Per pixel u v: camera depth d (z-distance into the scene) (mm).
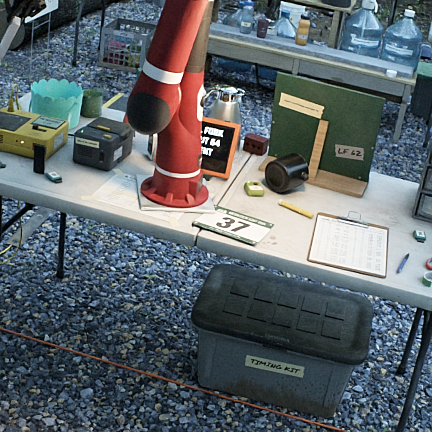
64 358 2980
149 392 2885
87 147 2629
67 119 2870
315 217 2572
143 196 2508
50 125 2716
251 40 5362
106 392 2855
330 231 2490
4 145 2655
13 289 3309
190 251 3775
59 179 2541
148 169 2705
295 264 2324
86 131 2639
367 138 2721
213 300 2886
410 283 2299
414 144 5383
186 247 3797
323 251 2376
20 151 2650
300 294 2999
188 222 2428
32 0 2249
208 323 2753
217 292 2934
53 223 3832
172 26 2088
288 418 2862
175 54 2119
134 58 5767
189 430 2746
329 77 5259
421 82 5762
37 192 2462
